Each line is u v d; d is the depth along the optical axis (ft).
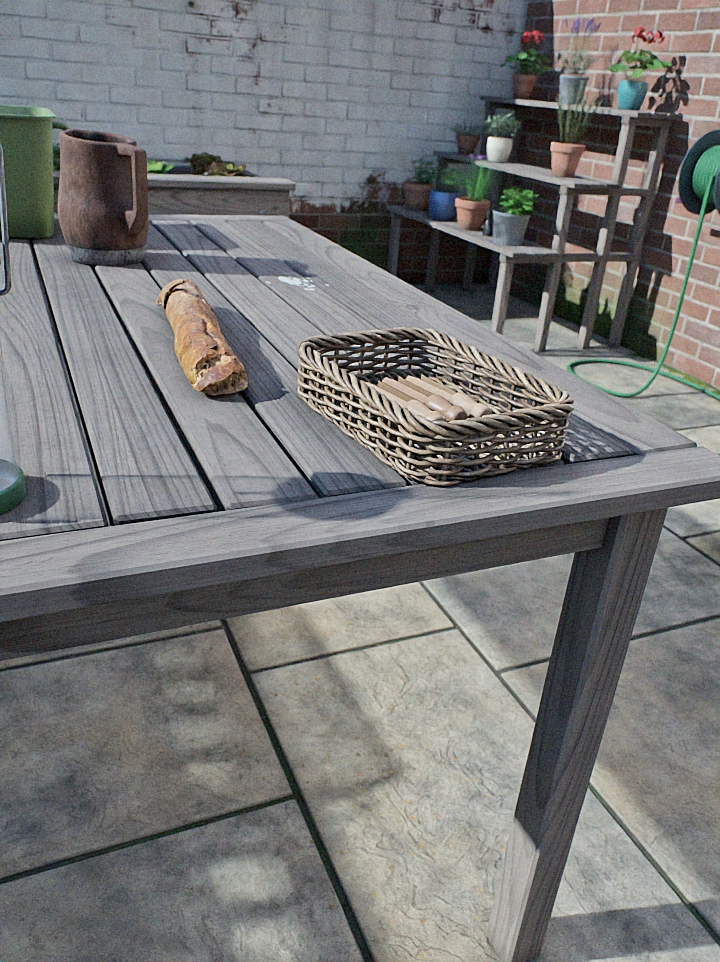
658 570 6.324
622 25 11.314
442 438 1.964
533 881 3.091
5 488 1.741
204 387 2.408
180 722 4.470
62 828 3.801
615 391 10.137
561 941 3.486
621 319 11.761
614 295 12.135
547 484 2.096
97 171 3.686
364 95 12.763
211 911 3.483
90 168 3.679
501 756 4.428
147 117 11.656
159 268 3.940
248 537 1.743
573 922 3.571
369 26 12.322
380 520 1.855
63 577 1.557
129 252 3.910
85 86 11.164
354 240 13.804
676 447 2.404
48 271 3.719
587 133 12.237
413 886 3.668
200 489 1.915
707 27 10.012
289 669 4.934
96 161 3.669
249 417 2.351
